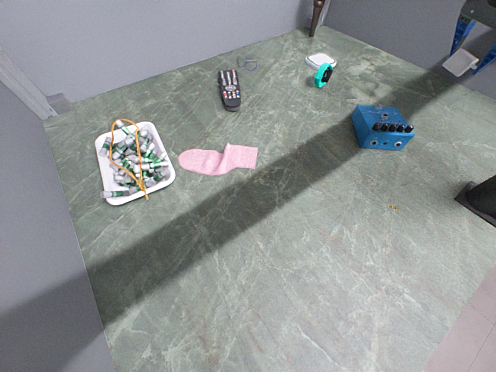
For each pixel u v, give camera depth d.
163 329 0.305
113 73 0.612
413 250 0.372
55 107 0.556
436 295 0.332
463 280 0.345
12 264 0.228
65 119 0.561
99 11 0.507
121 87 0.646
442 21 0.628
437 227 0.396
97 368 0.253
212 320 0.311
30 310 0.217
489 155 0.499
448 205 0.423
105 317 0.313
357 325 0.309
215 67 0.716
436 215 0.410
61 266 0.299
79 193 0.432
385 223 0.400
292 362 0.285
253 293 0.332
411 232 0.390
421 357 0.289
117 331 0.303
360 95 0.631
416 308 0.322
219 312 0.317
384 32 0.758
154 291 0.332
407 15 0.685
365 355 0.290
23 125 0.441
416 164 0.482
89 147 0.505
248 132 0.538
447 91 0.646
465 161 0.488
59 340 0.228
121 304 0.322
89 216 0.404
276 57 0.758
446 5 0.606
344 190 0.441
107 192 0.381
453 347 1.002
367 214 0.410
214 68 0.712
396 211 0.415
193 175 0.460
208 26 0.678
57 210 0.373
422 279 0.345
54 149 0.500
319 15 0.793
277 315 0.316
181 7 0.599
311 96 0.627
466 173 0.469
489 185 0.386
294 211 0.413
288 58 0.755
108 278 0.343
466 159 0.492
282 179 0.456
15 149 0.362
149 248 0.370
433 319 0.314
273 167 0.474
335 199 0.429
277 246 0.374
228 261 0.359
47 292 0.250
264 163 0.481
